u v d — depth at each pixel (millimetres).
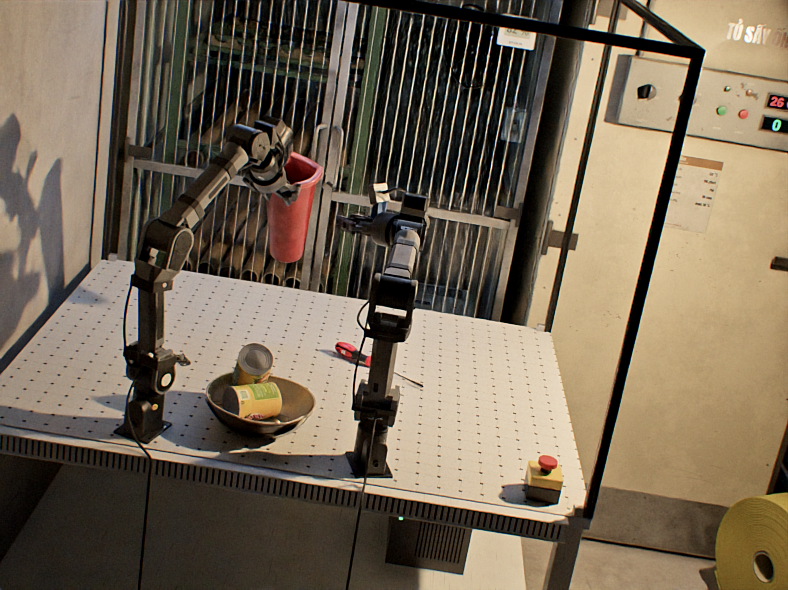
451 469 2437
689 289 3355
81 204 3092
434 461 2457
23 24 2424
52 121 2726
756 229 3287
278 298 3183
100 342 2743
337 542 2996
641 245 3318
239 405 2411
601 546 3635
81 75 2902
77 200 3047
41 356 2626
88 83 2975
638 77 3114
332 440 2473
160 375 2318
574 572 3473
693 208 3274
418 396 2742
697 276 3341
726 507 3585
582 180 3111
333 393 2686
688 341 3409
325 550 2954
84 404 2448
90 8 2887
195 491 3117
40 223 2760
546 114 3707
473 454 2514
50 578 2672
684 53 2025
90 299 2972
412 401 2712
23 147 2549
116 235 3542
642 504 3595
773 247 3302
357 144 3272
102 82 3106
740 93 3117
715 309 3372
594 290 3369
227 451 2359
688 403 3476
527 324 3414
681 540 3631
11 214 2541
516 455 2542
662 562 3604
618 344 3422
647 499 3588
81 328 2800
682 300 3368
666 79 3113
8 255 2564
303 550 2938
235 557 2864
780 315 3370
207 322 2953
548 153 3495
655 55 3137
